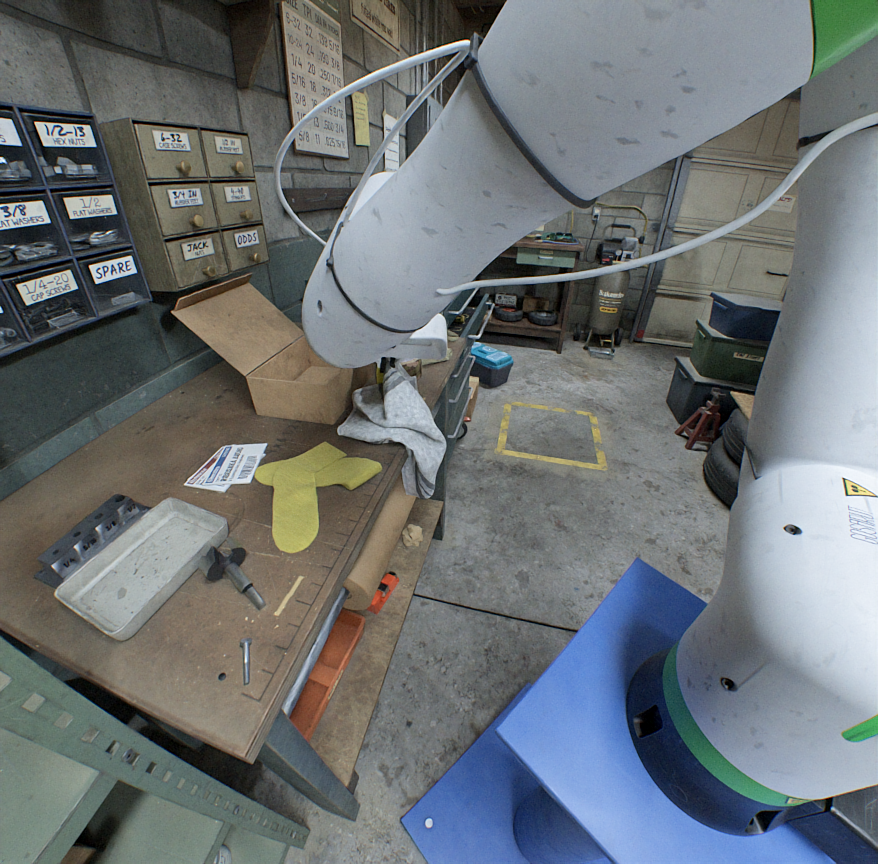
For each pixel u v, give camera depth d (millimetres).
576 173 167
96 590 382
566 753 302
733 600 228
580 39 122
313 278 311
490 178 181
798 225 253
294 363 820
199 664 330
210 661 334
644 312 3353
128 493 521
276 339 772
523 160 167
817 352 252
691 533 1542
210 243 648
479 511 1651
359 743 748
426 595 1304
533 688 349
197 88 701
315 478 546
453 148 183
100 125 470
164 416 703
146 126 482
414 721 971
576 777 286
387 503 724
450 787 836
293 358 813
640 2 105
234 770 848
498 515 1632
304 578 418
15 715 212
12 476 513
